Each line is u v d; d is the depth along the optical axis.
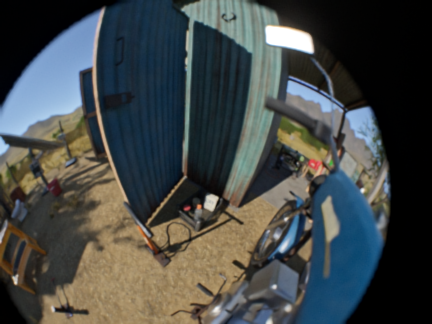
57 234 0.806
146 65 0.359
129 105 0.455
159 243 0.950
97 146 1.870
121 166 0.596
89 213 1.102
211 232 1.044
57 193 1.239
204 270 0.794
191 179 1.522
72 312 0.296
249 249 0.906
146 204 0.955
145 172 0.808
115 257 0.807
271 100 0.135
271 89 0.418
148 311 0.531
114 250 0.852
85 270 0.649
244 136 0.789
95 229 0.970
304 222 0.398
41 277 0.344
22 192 0.959
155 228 1.054
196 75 0.689
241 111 0.680
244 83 0.518
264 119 0.589
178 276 0.756
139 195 0.848
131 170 0.684
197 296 0.643
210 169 1.217
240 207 1.264
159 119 0.715
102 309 0.449
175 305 0.587
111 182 1.521
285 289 0.213
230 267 0.802
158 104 0.634
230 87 0.598
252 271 0.755
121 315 0.460
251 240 0.970
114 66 0.235
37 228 0.737
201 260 0.855
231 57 0.403
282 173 1.946
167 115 0.760
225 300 0.357
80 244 0.815
